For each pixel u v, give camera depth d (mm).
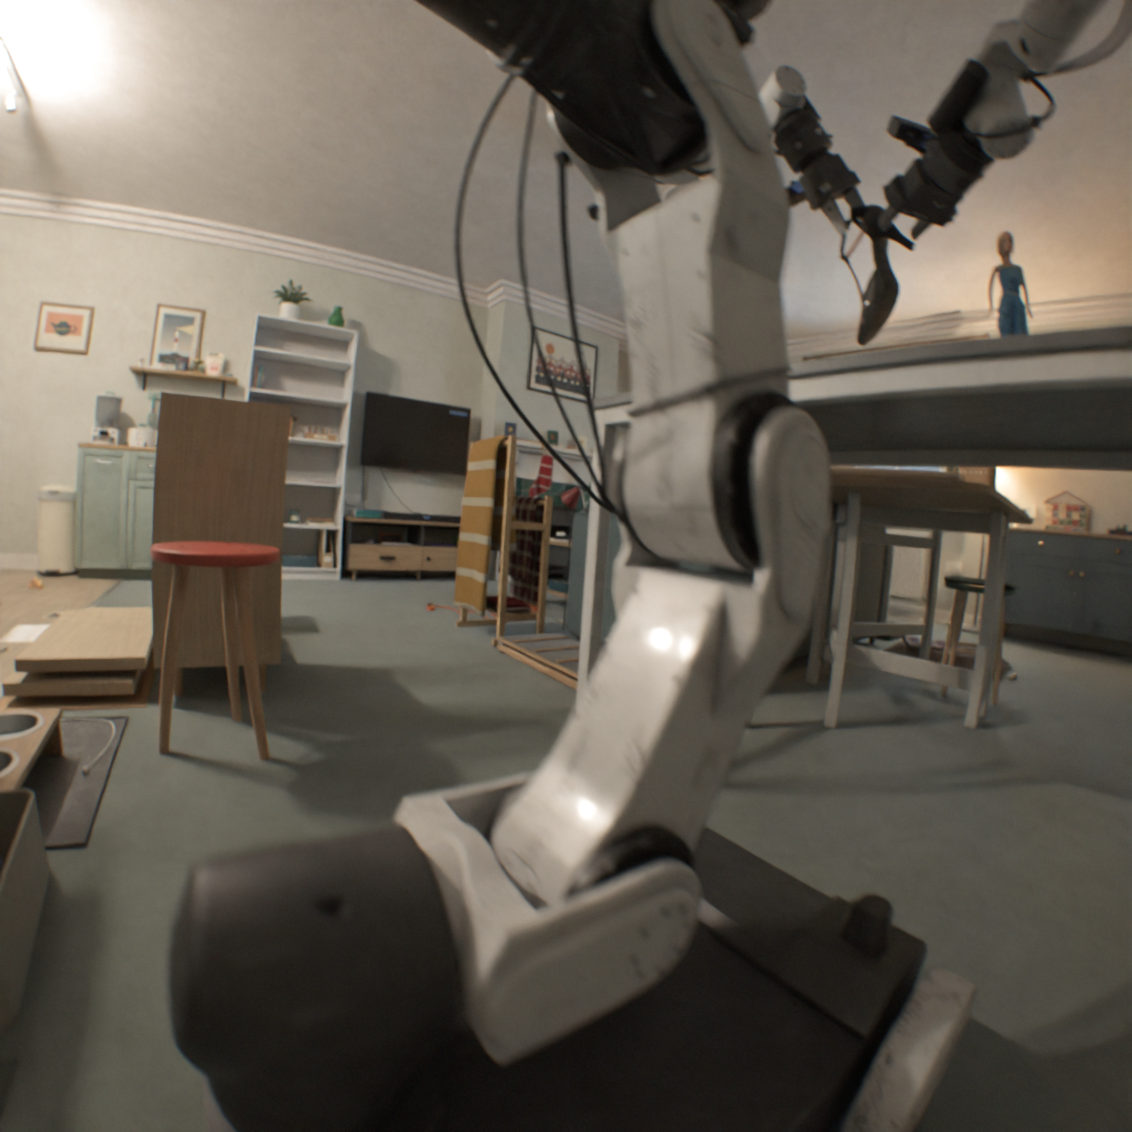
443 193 3061
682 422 422
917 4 1295
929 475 1237
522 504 2645
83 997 400
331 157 2619
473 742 1351
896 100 1793
